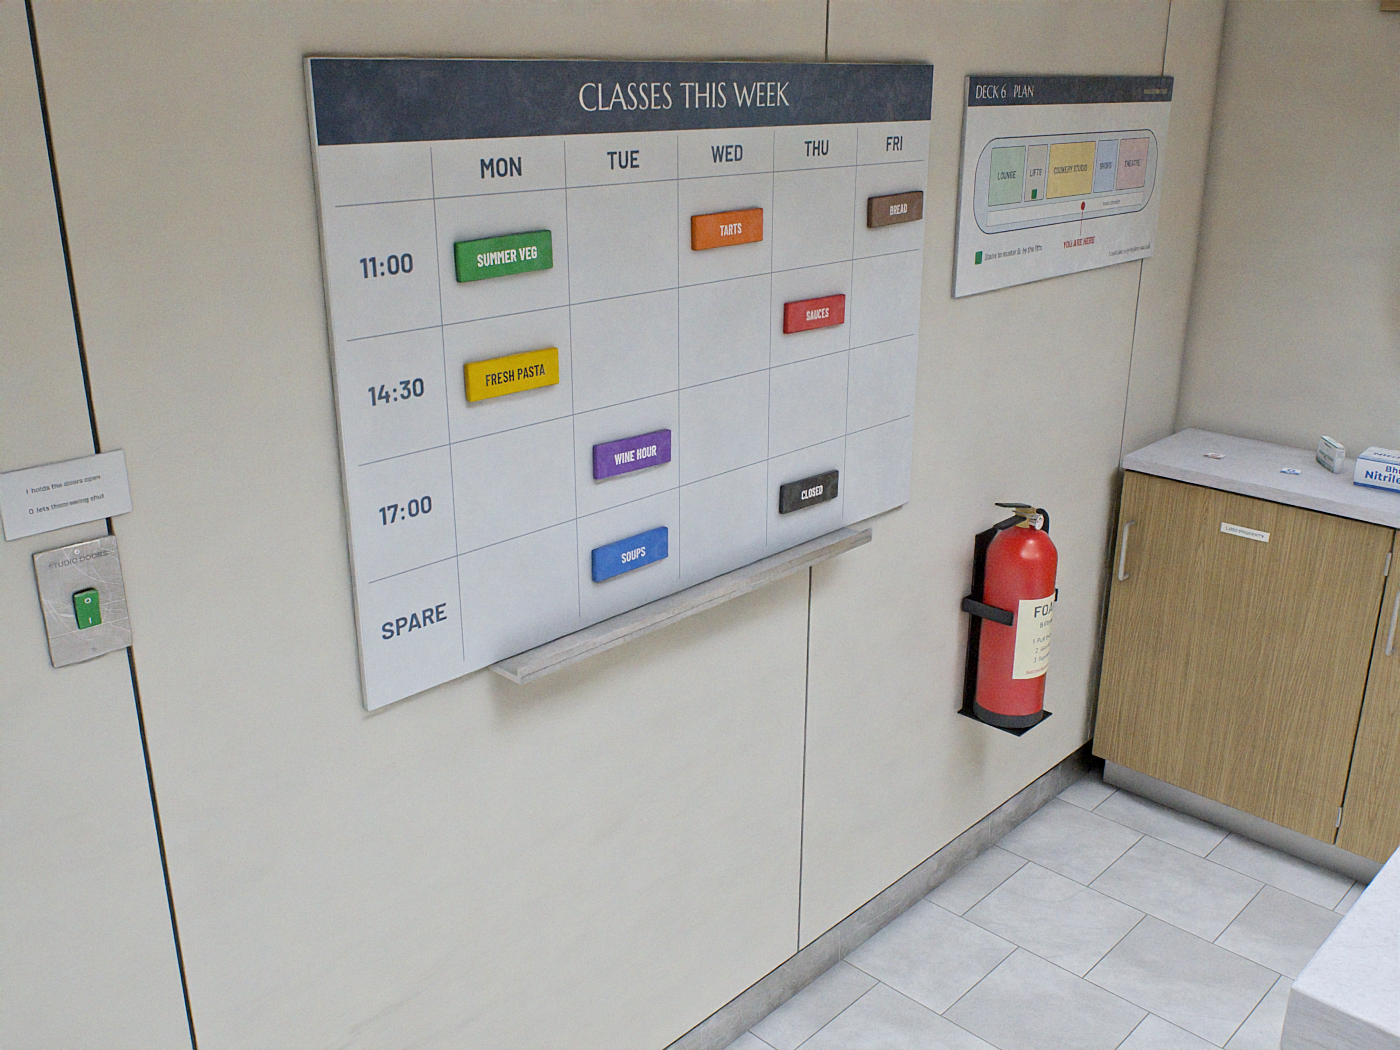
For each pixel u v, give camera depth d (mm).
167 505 1414
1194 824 3224
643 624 1915
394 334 1557
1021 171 2506
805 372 2153
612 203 1760
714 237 1904
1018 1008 2587
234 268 1407
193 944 1566
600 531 1890
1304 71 2928
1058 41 2513
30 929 1410
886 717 2631
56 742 1384
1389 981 1289
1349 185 2919
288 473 1513
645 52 1759
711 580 2096
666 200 1832
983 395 2615
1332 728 2881
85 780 1418
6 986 1405
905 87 2172
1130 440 3172
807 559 2177
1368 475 2827
